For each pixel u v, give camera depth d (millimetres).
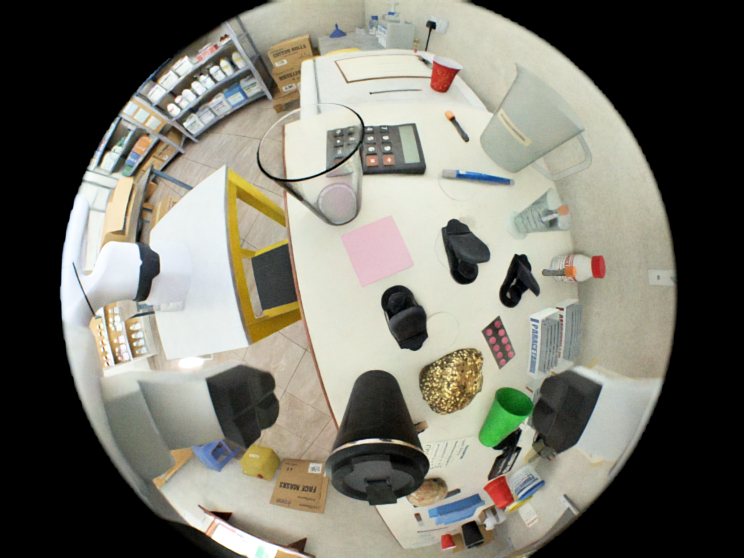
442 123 244
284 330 1190
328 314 265
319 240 260
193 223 294
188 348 310
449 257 251
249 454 1107
